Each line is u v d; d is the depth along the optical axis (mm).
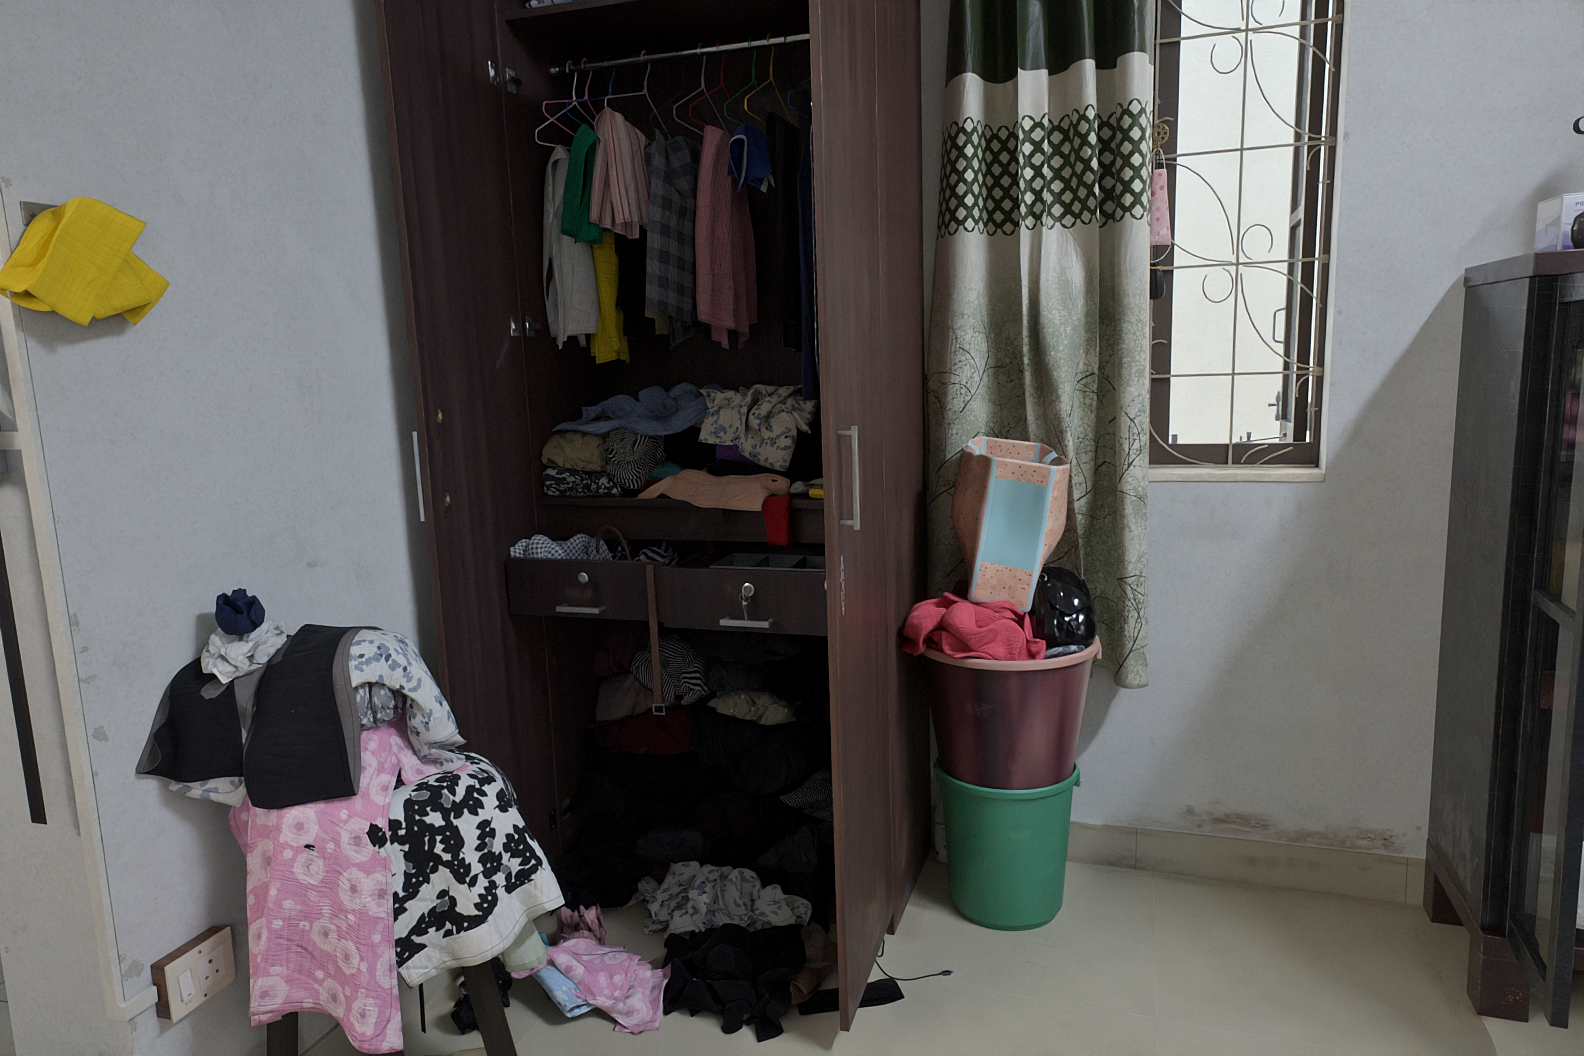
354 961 1602
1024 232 2403
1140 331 2326
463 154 2210
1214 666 2544
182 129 1639
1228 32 2383
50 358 1450
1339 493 2395
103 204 1437
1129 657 2434
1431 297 2276
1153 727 2615
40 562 1465
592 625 2804
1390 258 2288
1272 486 2437
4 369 1441
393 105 1969
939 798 2826
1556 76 2147
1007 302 2536
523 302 2465
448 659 2152
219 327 1708
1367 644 2430
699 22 2433
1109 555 2553
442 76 2133
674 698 2594
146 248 1583
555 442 2555
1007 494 2303
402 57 1997
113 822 1551
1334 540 2415
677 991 2179
